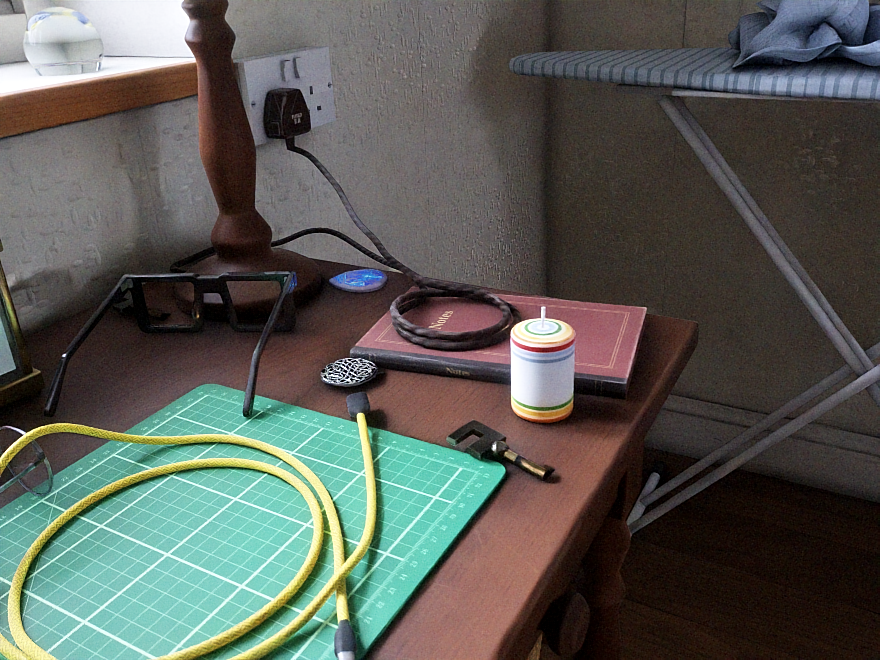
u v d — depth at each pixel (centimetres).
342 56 100.5
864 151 136.8
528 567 38.4
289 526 41.6
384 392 54.6
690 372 169.0
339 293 71.3
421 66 117.3
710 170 119.5
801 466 162.9
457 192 133.9
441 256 132.7
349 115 103.9
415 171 120.8
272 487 44.7
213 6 61.1
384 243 116.5
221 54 62.9
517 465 45.3
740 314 158.7
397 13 109.6
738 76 100.2
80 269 72.3
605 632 71.3
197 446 49.0
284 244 96.8
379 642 34.6
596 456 46.5
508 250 156.8
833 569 141.9
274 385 56.2
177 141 79.6
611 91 154.2
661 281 164.3
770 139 143.4
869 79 92.6
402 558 38.9
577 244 170.5
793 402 134.2
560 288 176.7
